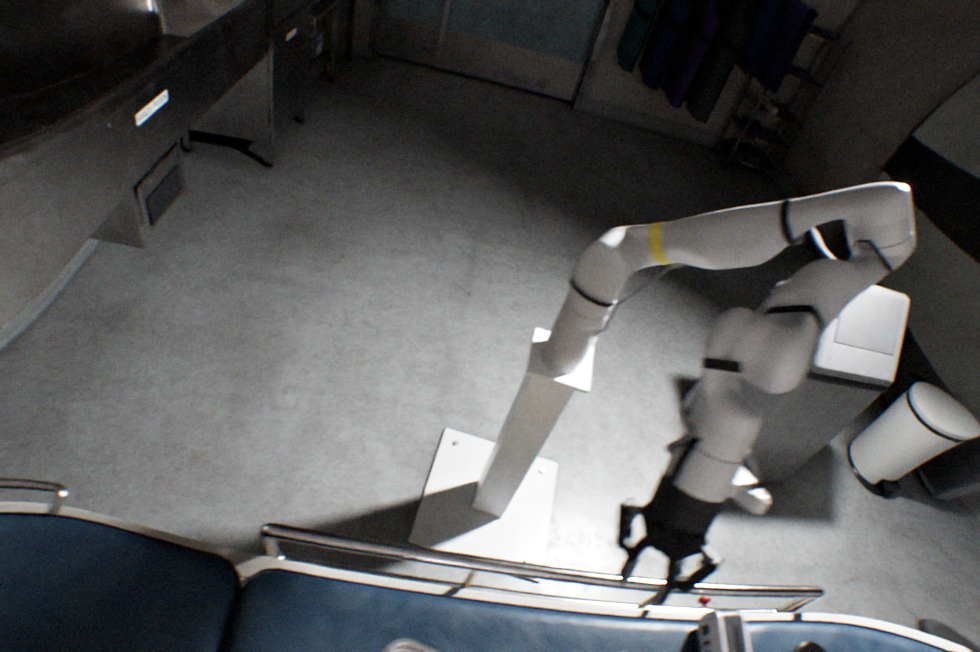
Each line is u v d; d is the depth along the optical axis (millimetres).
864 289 596
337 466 1621
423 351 2008
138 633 580
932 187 2345
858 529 1881
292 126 2889
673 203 3271
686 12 2892
